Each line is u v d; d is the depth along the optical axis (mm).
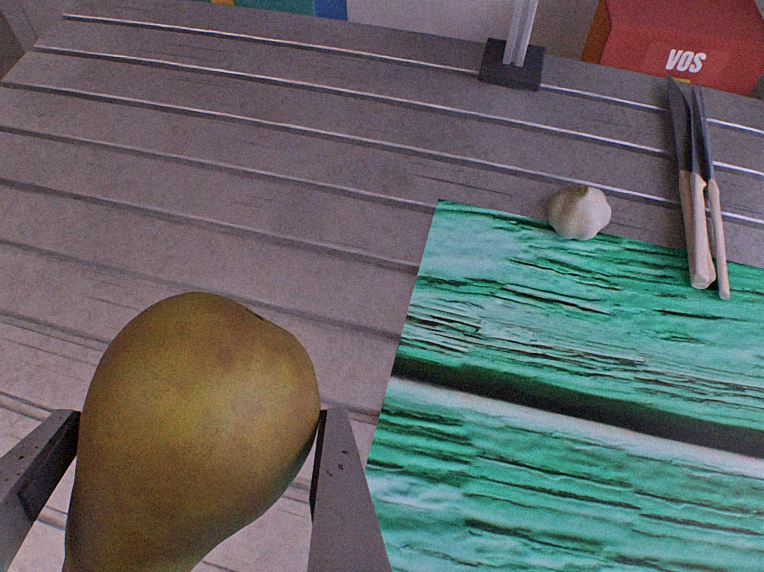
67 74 559
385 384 387
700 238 420
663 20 760
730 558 325
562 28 1048
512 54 540
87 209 465
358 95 543
